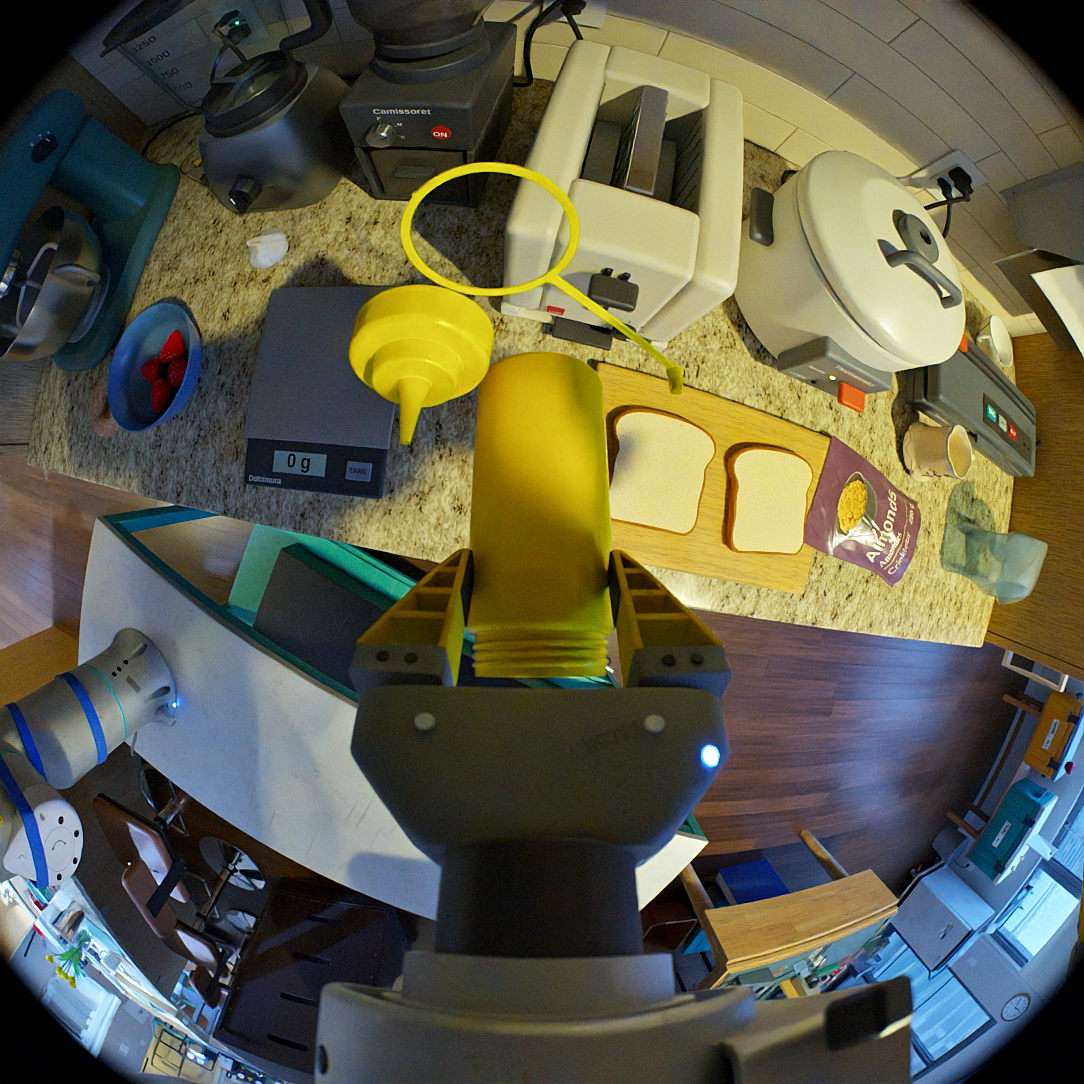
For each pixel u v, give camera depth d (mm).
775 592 508
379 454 433
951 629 559
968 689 1750
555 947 65
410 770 107
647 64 238
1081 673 314
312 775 546
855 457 474
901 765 1747
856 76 209
